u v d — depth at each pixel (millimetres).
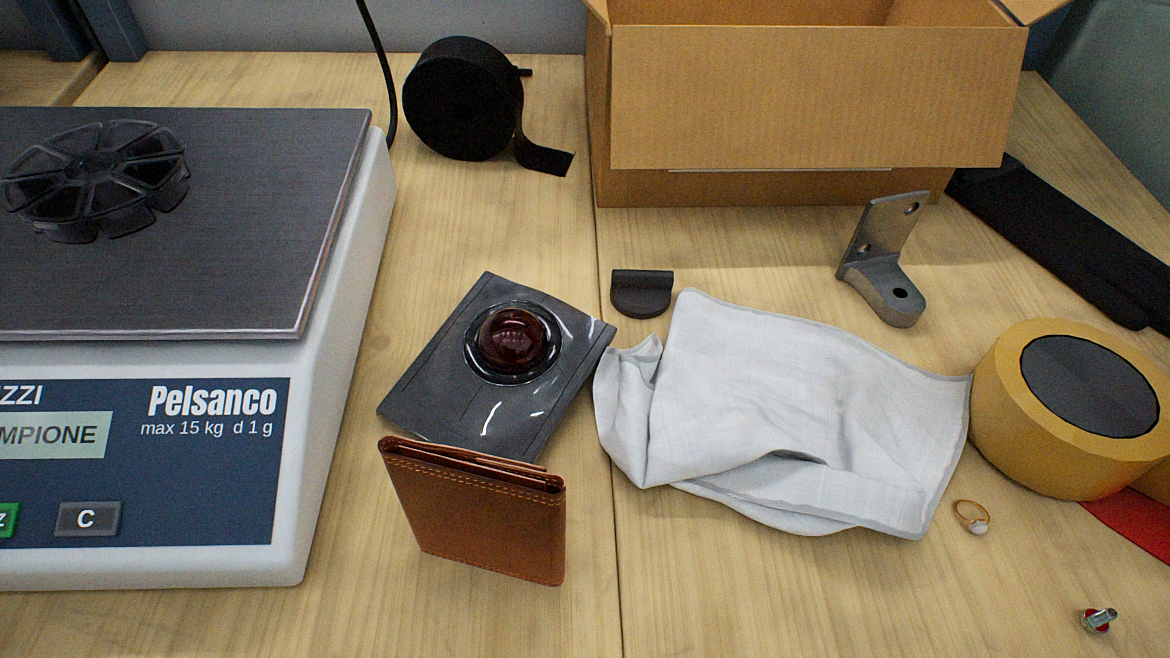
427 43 720
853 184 553
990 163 486
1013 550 373
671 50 448
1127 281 501
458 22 704
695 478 387
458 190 571
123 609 340
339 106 652
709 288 502
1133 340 479
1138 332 484
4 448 333
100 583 332
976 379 414
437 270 507
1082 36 710
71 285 365
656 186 545
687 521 380
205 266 377
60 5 664
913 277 516
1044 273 523
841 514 354
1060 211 554
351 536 369
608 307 487
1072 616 350
